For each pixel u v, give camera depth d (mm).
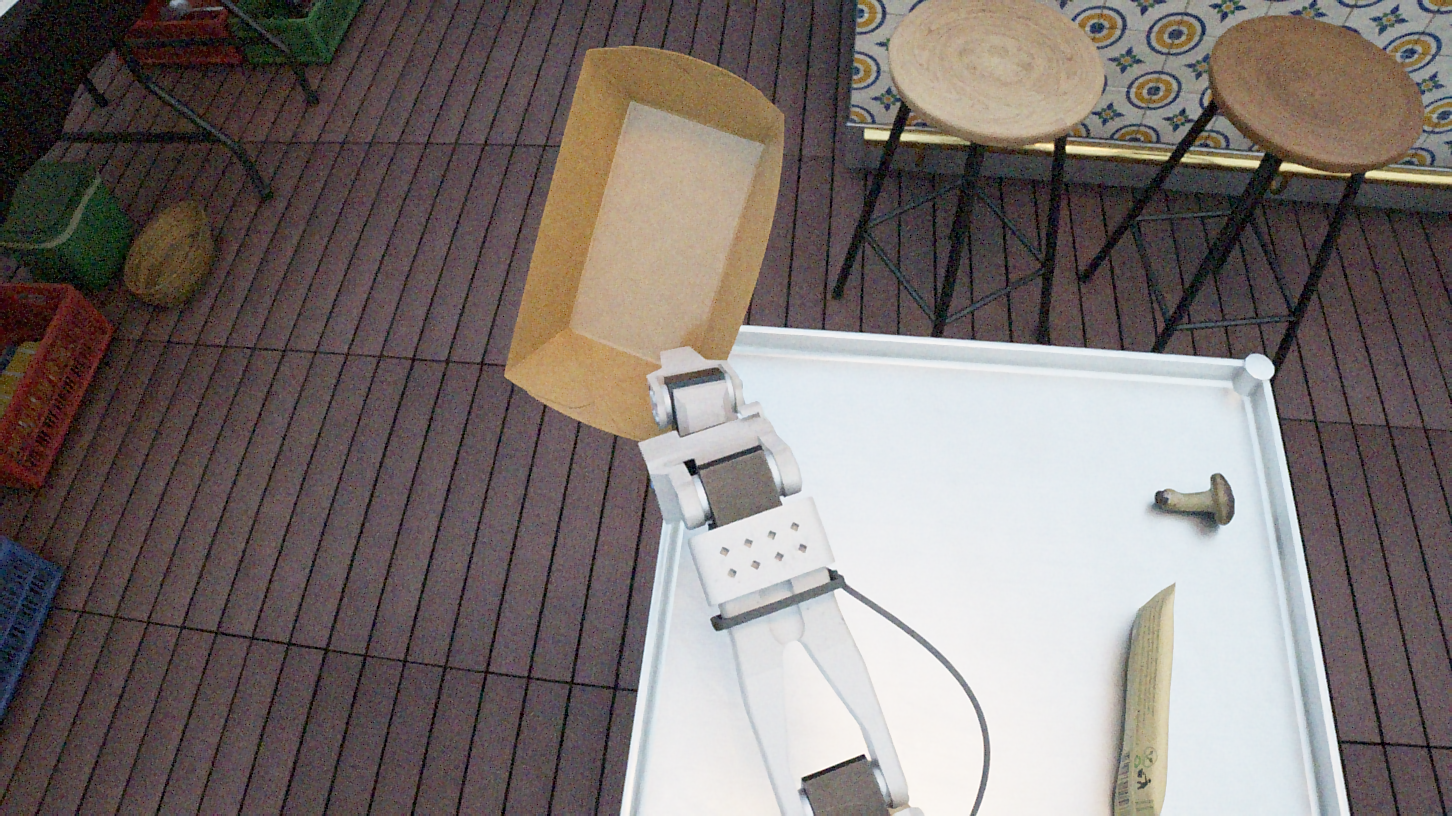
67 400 1846
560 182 505
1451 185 1751
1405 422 1699
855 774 369
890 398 759
